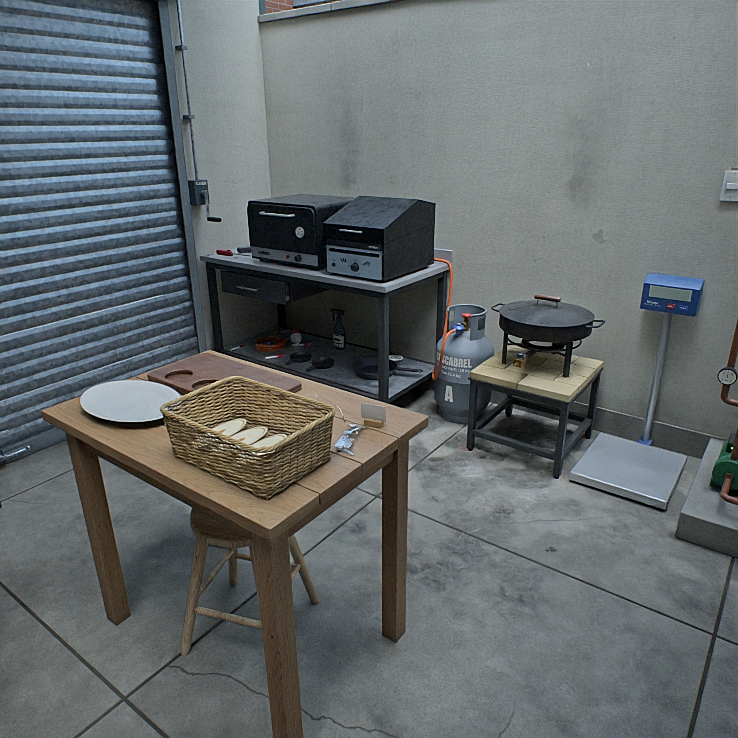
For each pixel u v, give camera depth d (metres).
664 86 2.454
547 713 1.593
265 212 3.215
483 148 3.002
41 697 1.653
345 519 2.409
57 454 2.920
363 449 1.422
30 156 2.684
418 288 3.495
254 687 1.680
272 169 3.901
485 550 2.219
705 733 1.531
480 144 3.005
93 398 1.674
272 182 3.936
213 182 3.580
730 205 2.442
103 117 2.924
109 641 1.838
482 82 2.904
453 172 3.140
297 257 3.161
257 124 3.757
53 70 2.695
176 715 1.600
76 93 2.800
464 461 2.817
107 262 3.076
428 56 3.028
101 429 1.533
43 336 2.877
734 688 1.653
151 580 2.089
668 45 2.403
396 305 3.629
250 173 3.796
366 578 2.088
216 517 1.343
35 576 2.112
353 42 3.261
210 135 3.491
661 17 2.388
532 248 3.006
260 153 3.827
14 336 2.770
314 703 1.631
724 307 2.568
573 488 2.594
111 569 1.833
